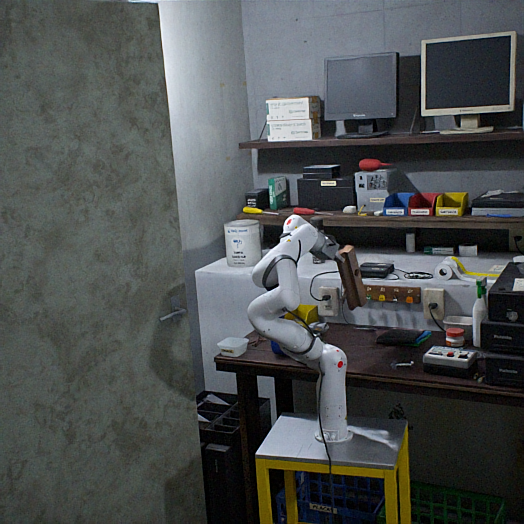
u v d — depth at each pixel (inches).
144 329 108.64
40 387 97.79
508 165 133.44
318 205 143.79
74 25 96.19
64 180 97.24
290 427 106.62
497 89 126.43
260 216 143.71
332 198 142.24
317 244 108.76
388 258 136.54
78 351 101.24
